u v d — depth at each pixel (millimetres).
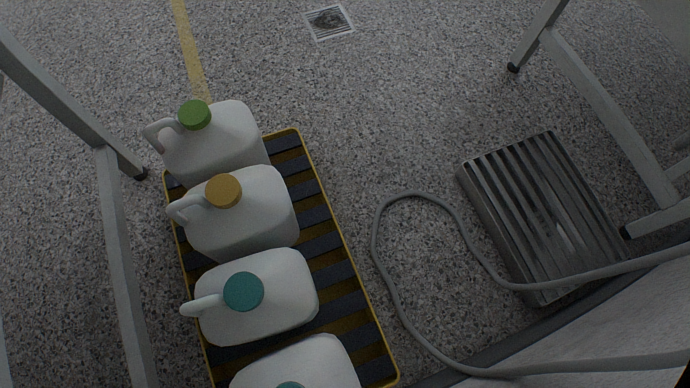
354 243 868
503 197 855
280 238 658
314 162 958
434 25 1166
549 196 855
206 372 749
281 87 1058
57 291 812
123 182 932
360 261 851
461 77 1077
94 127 704
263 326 503
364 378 661
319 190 817
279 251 553
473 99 1043
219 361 671
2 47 455
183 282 828
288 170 838
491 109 1030
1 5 1266
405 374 750
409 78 1073
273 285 503
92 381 732
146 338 622
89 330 778
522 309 803
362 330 697
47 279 823
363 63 1096
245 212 554
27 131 1001
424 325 792
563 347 552
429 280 833
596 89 815
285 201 589
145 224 886
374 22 1169
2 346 342
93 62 1107
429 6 1204
